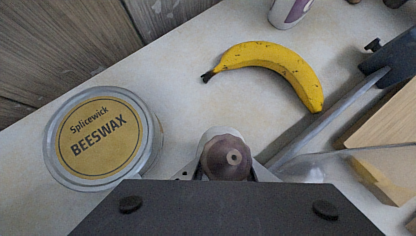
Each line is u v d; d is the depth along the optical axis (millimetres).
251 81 266
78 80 291
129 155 182
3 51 197
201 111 251
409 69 226
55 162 178
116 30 263
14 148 227
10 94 239
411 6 317
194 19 288
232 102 256
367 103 266
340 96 267
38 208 212
